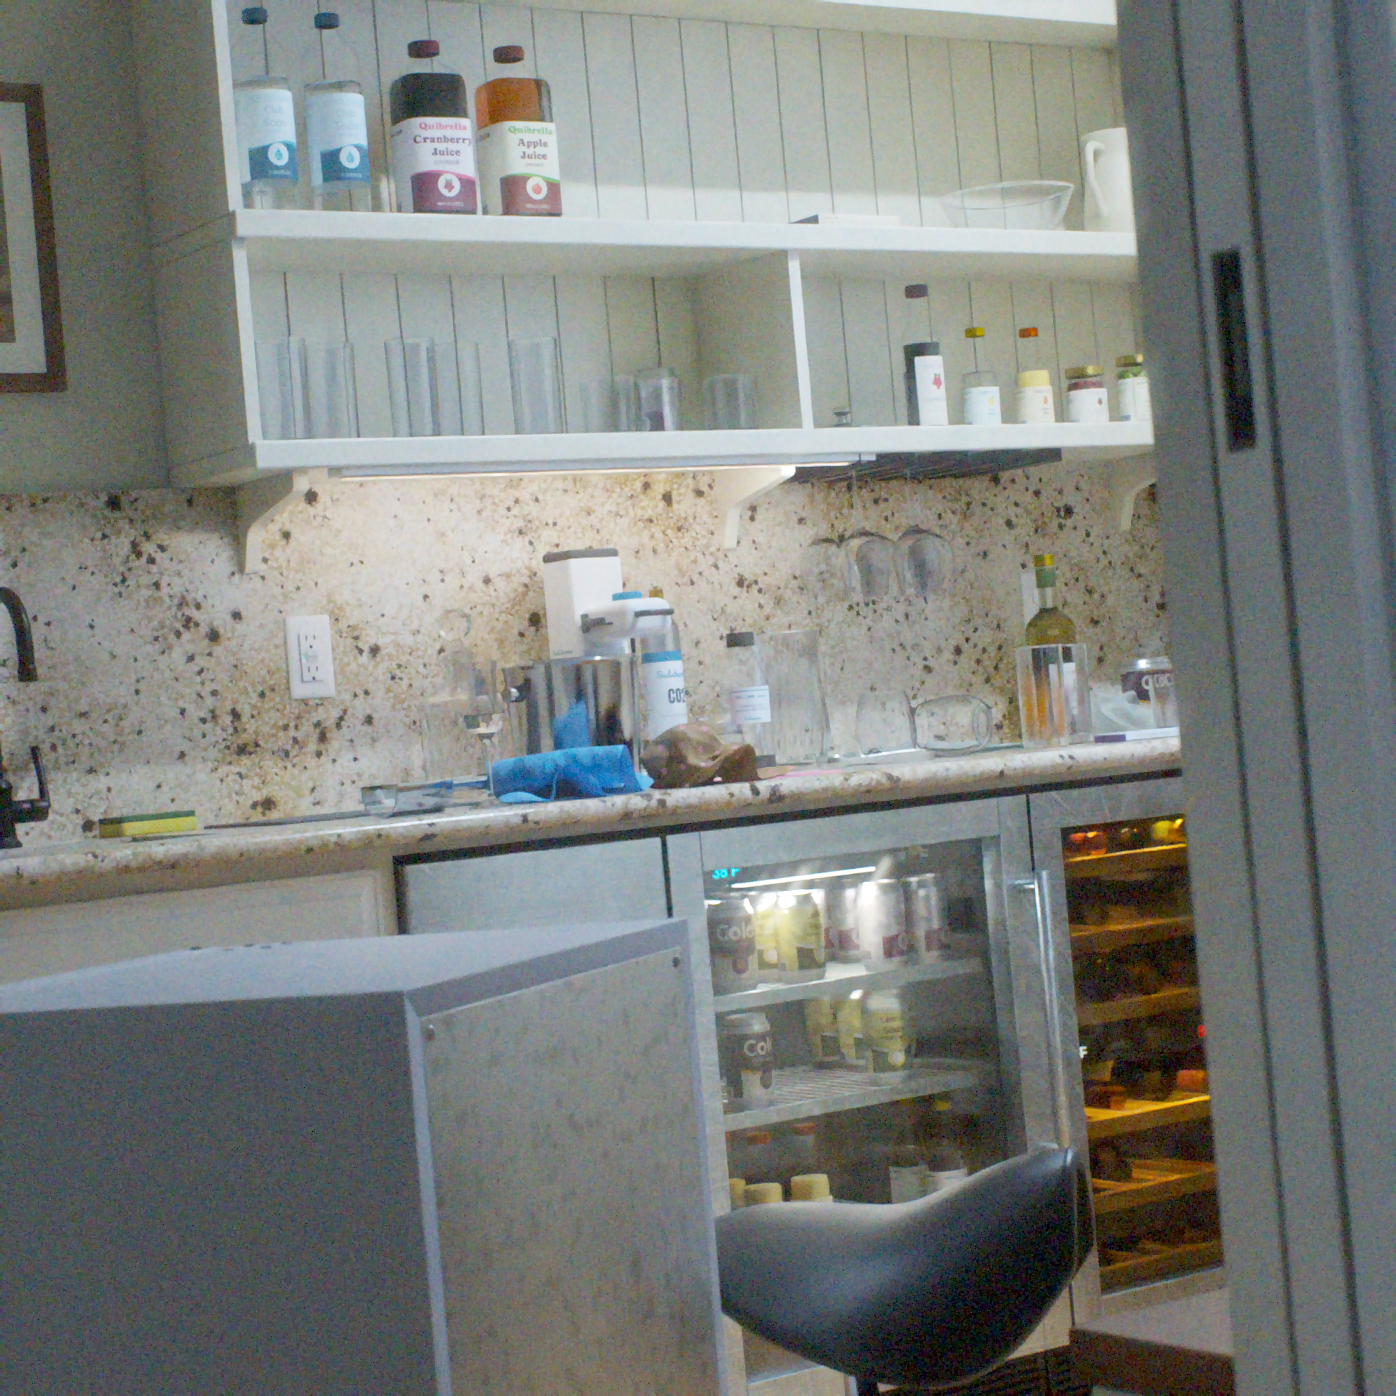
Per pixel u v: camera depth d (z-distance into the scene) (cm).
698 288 456.8
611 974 212.6
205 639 406.7
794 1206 270.3
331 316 422.0
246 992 191.6
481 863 362.7
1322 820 130.1
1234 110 131.6
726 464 428.6
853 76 477.7
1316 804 130.4
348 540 420.0
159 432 407.1
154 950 338.1
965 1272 253.3
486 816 358.5
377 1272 183.5
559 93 445.9
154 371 407.2
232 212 385.8
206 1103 187.7
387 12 430.1
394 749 422.1
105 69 405.8
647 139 454.4
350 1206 184.1
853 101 477.4
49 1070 191.9
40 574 393.9
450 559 429.1
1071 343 500.6
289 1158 185.6
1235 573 133.4
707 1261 225.1
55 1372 192.2
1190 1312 190.7
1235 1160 136.0
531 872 366.7
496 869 363.9
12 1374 193.4
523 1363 193.8
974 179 490.7
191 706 405.0
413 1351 182.7
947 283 486.2
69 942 332.5
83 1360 191.4
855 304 475.2
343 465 392.3
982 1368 251.7
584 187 447.4
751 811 389.5
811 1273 254.2
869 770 392.7
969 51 491.8
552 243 412.8
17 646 370.2
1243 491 132.7
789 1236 260.9
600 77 450.2
